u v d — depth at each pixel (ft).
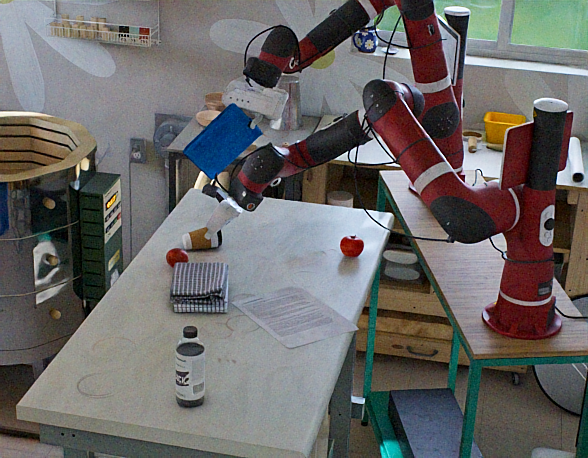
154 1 16.291
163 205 17.551
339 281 10.716
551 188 9.730
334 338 9.776
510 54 15.992
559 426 15.004
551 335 10.123
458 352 14.542
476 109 15.975
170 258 10.645
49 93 17.189
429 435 13.266
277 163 10.766
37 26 16.798
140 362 9.317
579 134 15.822
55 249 14.026
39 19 16.748
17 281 13.873
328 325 9.967
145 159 17.276
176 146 15.209
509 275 10.070
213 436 8.442
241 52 16.330
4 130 15.314
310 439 8.489
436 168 9.730
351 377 12.409
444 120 11.851
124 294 10.333
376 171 16.603
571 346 9.994
